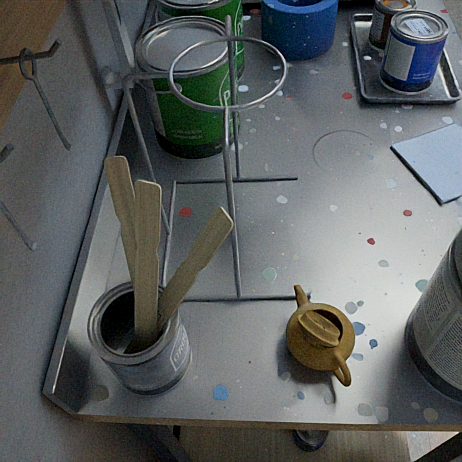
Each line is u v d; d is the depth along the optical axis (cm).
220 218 46.1
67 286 61.6
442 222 73.8
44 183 55.1
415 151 82.5
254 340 64.4
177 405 59.9
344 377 55.1
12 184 48.0
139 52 75.5
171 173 84.4
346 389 59.6
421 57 84.9
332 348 56.7
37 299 53.4
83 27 66.7
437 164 80.4
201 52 74.6
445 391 56.9
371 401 58.5
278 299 67.8
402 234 73.0
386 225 74.2
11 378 47.5
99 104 73.7
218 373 62.0
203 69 70.7
